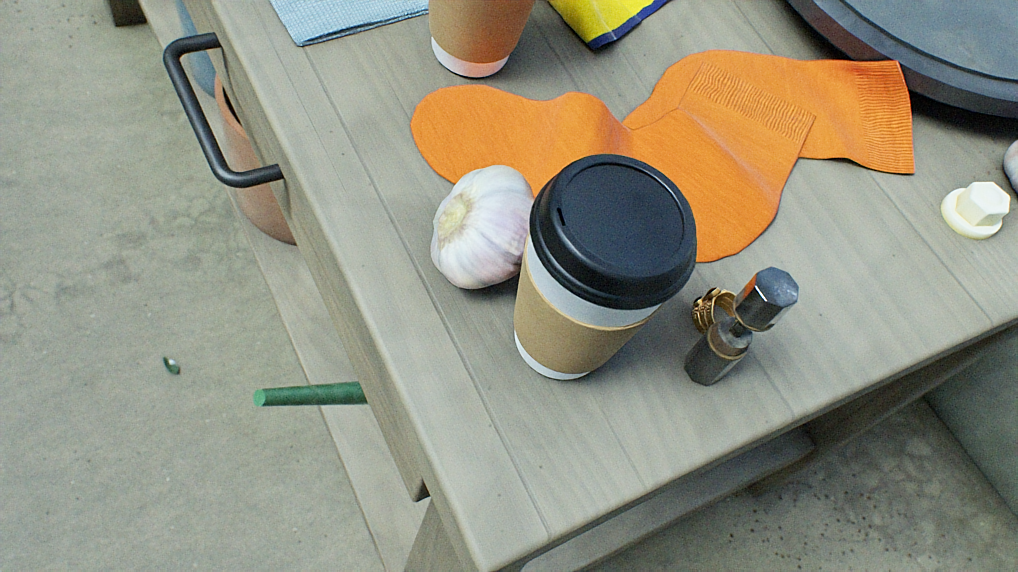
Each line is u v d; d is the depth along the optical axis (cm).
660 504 102.1
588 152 45.0
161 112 139.4
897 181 51.3
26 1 144.8
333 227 42.0
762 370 42.9
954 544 129.6
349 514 113.9
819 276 46.6
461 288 41.8
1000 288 48.6
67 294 121.4
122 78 141.1
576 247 31.0
